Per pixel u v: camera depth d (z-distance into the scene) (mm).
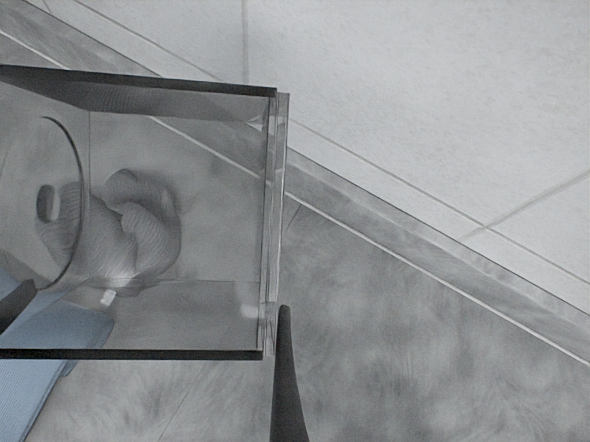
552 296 322
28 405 295
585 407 358
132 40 321
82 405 319
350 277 372
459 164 246
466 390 352
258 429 326
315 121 286
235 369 338
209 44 272
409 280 377
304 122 295
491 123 206
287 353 116
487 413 348
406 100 223
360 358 351
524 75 174
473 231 303
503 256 312
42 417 314
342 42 211
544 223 252
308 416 333
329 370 345
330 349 351
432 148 246
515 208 254
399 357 355
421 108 222
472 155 233
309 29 215
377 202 332
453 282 371
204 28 260
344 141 289
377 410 340
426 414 343
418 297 373
